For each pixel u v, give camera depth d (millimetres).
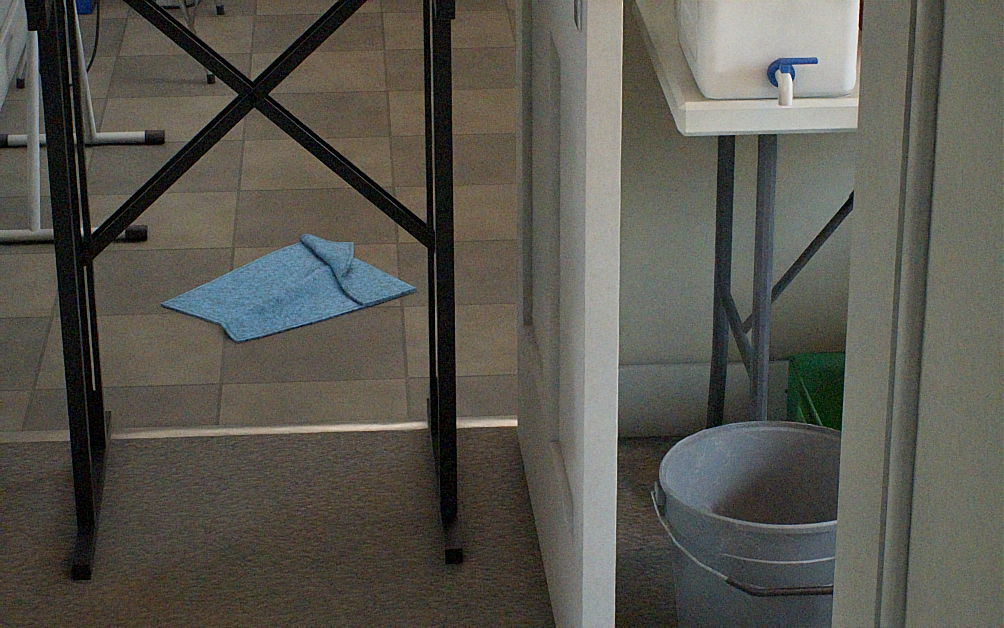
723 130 3220
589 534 3042
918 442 1181
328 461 3938
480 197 5005
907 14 1153
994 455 1029
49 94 3421
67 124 3710
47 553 3667
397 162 5194
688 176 3863
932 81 1146
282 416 4087
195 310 4477
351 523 3749
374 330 4404
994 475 1030
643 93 3806
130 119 5449
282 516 3770
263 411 4105
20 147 5286
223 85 5663
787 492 3462
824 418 3864
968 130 1062
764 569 3201
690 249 3909
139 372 4246
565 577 3285
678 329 3961
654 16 3560
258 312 4422
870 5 1242
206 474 3898
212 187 5062
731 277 3932
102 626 3476
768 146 3328
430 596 3549
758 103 3215
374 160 5205
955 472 1103
